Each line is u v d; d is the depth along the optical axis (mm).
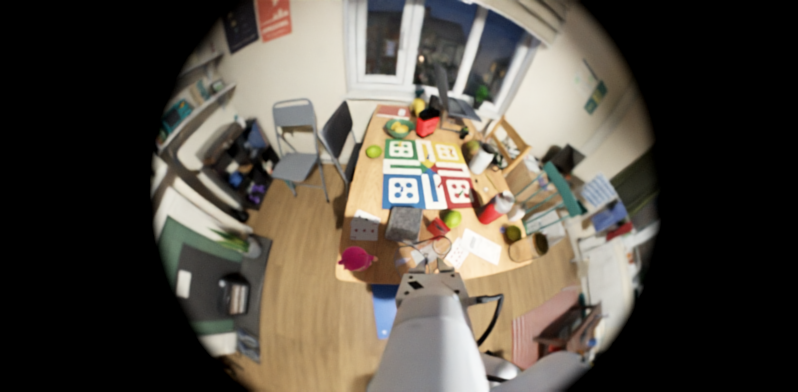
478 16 474
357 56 768
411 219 417
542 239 327
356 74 882
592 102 587
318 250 995
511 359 537
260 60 484
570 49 342
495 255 426
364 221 447
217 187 661
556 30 260
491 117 1027
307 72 701
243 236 765
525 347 582
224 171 725
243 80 539
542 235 335
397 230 404
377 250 402
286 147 1268
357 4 439
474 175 636
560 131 1024
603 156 815
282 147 1258
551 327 646
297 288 782
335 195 1306
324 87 831
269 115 907
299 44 512
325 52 614
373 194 510
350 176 902
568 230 1385
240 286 519
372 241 415
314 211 1178
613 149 638
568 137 1057
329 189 1333
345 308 786
